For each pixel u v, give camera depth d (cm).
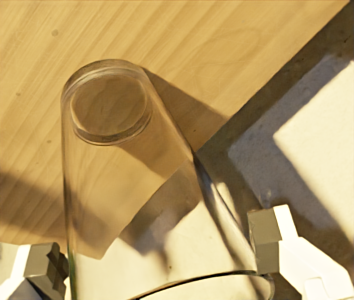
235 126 43.4
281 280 34.3
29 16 20.6
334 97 35.9
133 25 23.1
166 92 27.4
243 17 24.9
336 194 33.1
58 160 28.8
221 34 25.4
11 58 22.0
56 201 31.9
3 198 29.8
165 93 27.5
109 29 22.8
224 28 25.1
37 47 22.1
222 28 25.1
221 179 42.7
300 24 26.6
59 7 20.8
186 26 24.2
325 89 36.8
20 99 24.2
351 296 11.1
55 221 33.6
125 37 23.5
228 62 27.2
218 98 29.3
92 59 23.8
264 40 26.7
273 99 40.8
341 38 37.0
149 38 24.0
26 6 20.2
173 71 26.4
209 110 29.9
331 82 36.5
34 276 14.0
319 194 34.2
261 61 28.0
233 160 42.3
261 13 25.1
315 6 25.9
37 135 26.6
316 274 12.1
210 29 24.9
